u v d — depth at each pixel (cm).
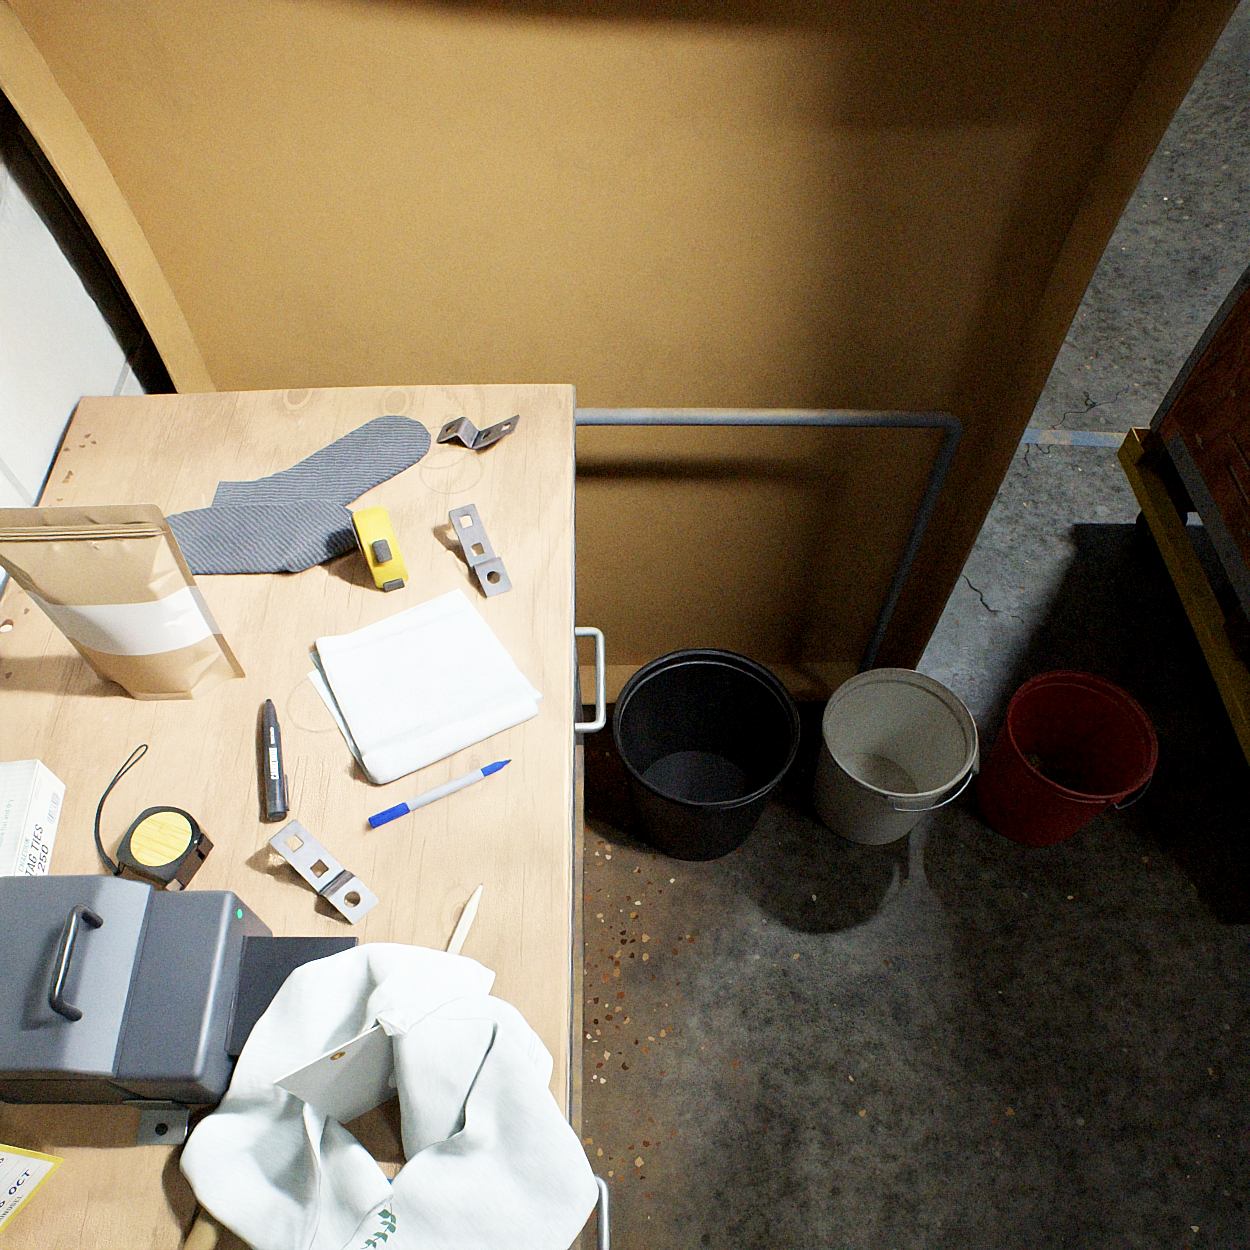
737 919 178.8
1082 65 104.0
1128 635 214.4
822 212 115.3
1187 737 201.6
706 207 114.5
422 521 100.6
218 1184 65.8
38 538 72.1
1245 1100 164.8
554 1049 74.5
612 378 137.5
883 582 179.9
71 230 114.1
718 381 138.5
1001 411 142.3
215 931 67.8
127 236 111.3
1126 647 212.7
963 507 160.0
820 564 174.8
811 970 174.4
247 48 100.3
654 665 168.8
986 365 136.5
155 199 111.8
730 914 179.2
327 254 117.9
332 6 97.3
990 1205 155.9
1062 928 179.8
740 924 178.3
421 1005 66.4
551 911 80.0
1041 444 244.2
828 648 197.9
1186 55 99.3
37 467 104.2
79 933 64.3
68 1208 67.7
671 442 148.4
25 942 63.8
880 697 181.3
